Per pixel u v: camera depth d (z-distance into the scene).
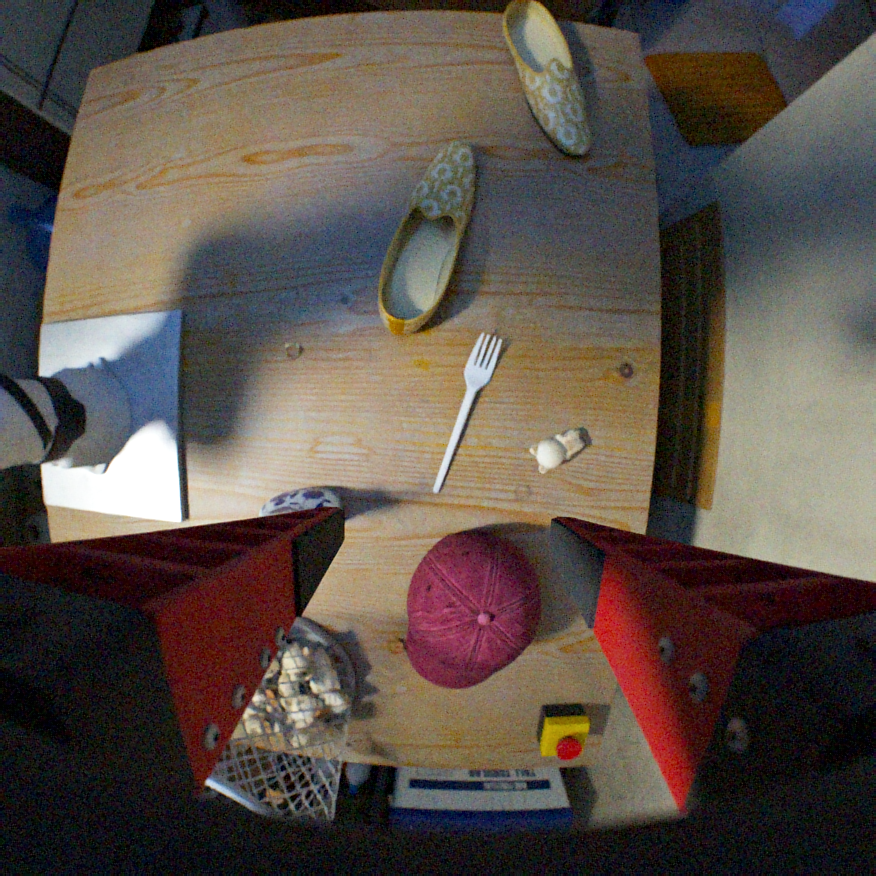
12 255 0.889
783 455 0.545
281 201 0.539
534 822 0.913
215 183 0.535
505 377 0.563
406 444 0.576
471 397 0.554
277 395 0.571
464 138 0.524
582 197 0.532
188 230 0.544
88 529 0.602
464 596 0.469
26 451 0.388
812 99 0.385
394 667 0.615
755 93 1.084
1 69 0.471
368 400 0.570
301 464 0.581
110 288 0.555
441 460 0.577
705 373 0.752
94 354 0.553
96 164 0.528
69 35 0.593
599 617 0.064
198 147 0.527
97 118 0.517
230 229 0.544
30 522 0.919
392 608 0.603
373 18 0.497
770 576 0.051
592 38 0.495
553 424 0.569
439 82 0.513
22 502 1.031
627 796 0.861
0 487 0.942
